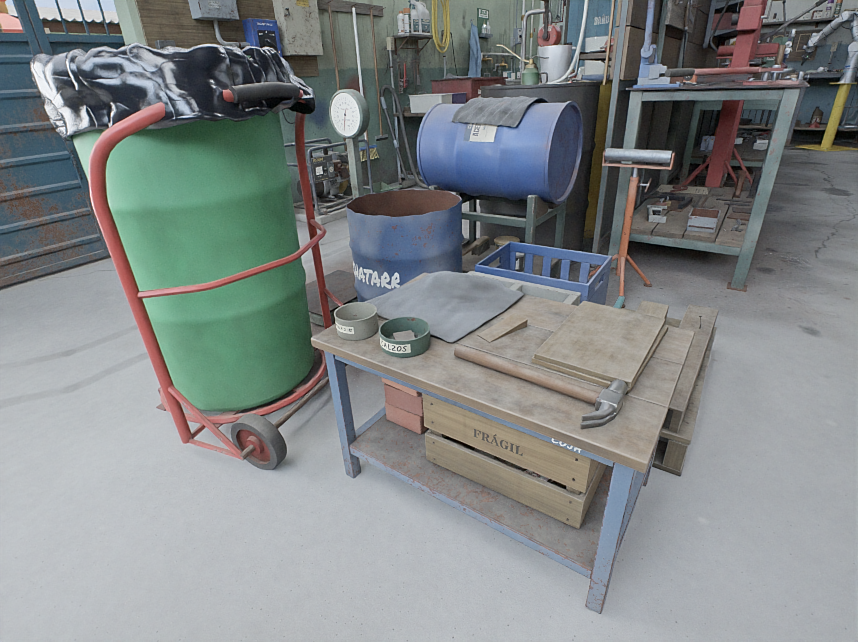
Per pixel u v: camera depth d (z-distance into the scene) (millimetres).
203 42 2846
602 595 819
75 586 943
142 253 1111
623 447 661
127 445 1329
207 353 1243
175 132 987
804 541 960
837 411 1318
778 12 5899
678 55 2834
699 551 954
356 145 2022
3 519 1104
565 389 762
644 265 2394
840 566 906
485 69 5612
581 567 824
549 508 903
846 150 5405
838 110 5363
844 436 1227
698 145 4391
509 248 1828
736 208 2473
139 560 993
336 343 968
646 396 763
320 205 3687
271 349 1321
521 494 932
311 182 3252
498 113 1758
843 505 1033
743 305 1941
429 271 1691
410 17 4080
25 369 1736
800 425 1275
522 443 872
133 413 1463
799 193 3623
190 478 1204
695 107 3719
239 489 1164
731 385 1453
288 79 1130
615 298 2057
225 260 1146
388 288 1713
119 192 1040
